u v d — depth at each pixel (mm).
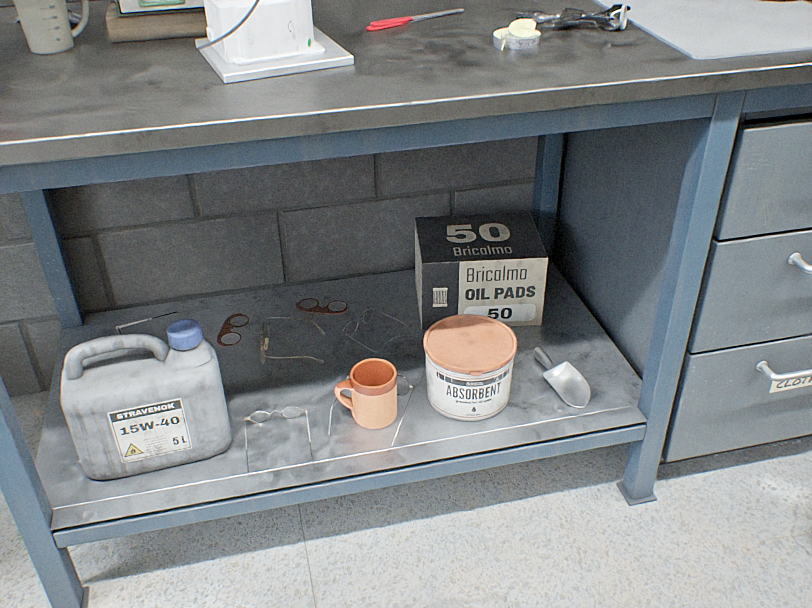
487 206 1917
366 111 999
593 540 1533
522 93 1035
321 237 1859
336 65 1121
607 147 1621
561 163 1898
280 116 978
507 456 1449
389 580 1466
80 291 1793
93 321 1774
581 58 1141
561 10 1356
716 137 1171
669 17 1293
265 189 1760
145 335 1312
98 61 1162
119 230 1740
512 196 1917
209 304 1822
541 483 1655
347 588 1453
